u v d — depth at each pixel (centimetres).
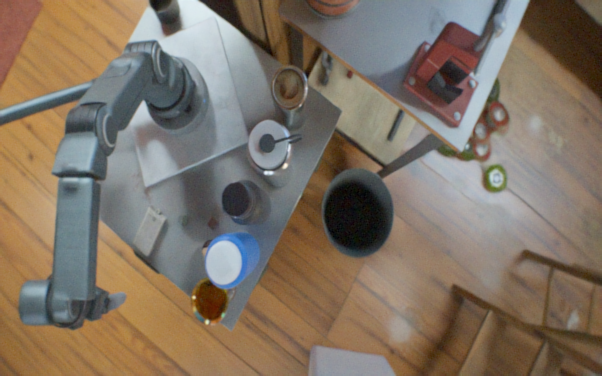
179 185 88.8
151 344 164.2
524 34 167.4
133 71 57.3
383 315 162.2
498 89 165.2
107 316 165.4
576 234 161.7
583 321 159.3
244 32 95.4
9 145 171.2
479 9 81.1
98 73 171.8
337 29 81.7
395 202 164.8
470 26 80.9
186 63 84.4
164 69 68.3
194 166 88.9
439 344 160.9
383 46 81.2
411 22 81.3
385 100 141.5
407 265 163.2
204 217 88.2
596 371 93.4
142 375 163.5
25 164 170.4
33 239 168.3
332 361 145.5
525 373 158.9
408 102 80.4
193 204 88.4
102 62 172.0
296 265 164.4
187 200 88.5
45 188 169.5
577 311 159.7
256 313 163.7
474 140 163.4
